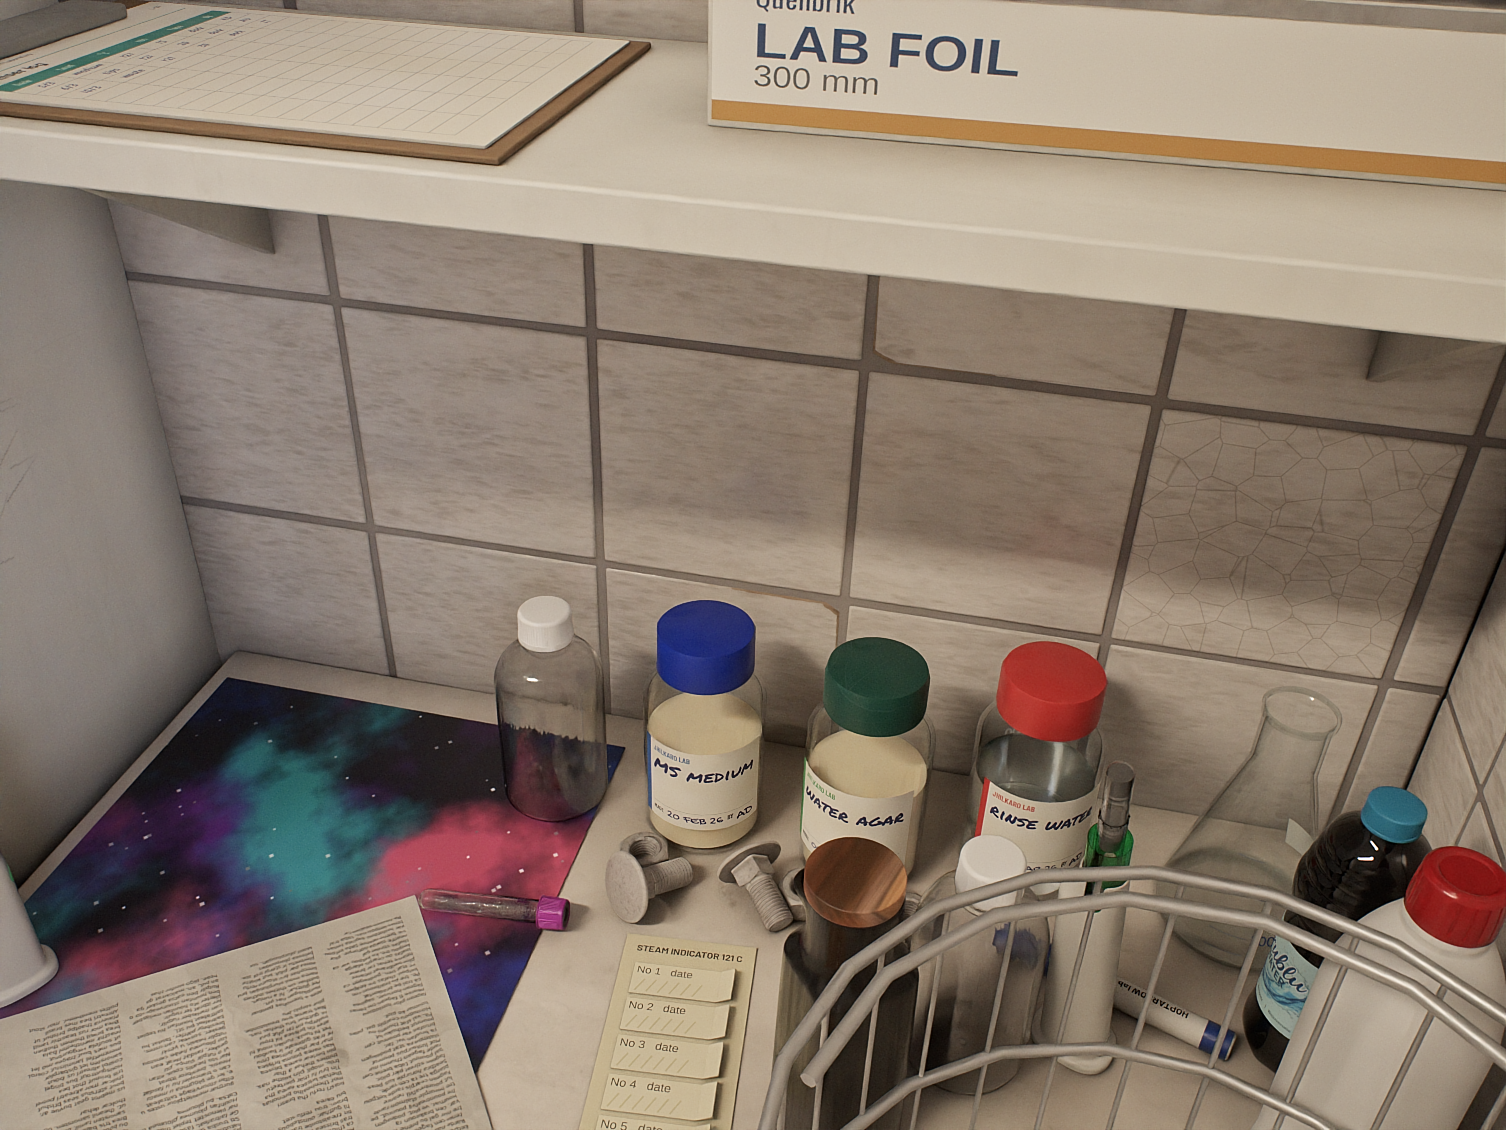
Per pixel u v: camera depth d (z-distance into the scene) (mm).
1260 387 650
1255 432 663
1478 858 492
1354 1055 512
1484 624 678
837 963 530
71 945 694
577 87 533
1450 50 441
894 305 670
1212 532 698
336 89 515
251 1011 662
